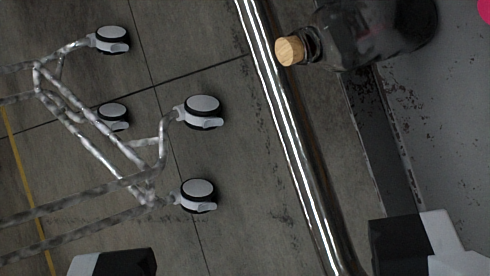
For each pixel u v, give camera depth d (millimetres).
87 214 3300
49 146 3450
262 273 2286
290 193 2063
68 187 3396
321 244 561
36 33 3212
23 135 3696
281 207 2114
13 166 3954
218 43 2146
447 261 128
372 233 141
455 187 474
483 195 458
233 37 2081
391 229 140
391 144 499
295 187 568
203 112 2153
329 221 558
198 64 2260
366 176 1800
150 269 146
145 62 2517
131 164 2812
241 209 2284
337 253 558
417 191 501
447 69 455
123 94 2710
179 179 2546
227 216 2361
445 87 460
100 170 3058
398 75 488
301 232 2070
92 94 2923
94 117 2290
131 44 2562
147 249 146
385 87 499
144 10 2431
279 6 1889
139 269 140
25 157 3761
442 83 461
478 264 125
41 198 3733
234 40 2081
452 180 475
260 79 567
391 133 501
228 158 2266
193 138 2399
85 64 2901
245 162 2199
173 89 2417
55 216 3639
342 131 1826
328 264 561
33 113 3502
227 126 2224
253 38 561
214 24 2137
